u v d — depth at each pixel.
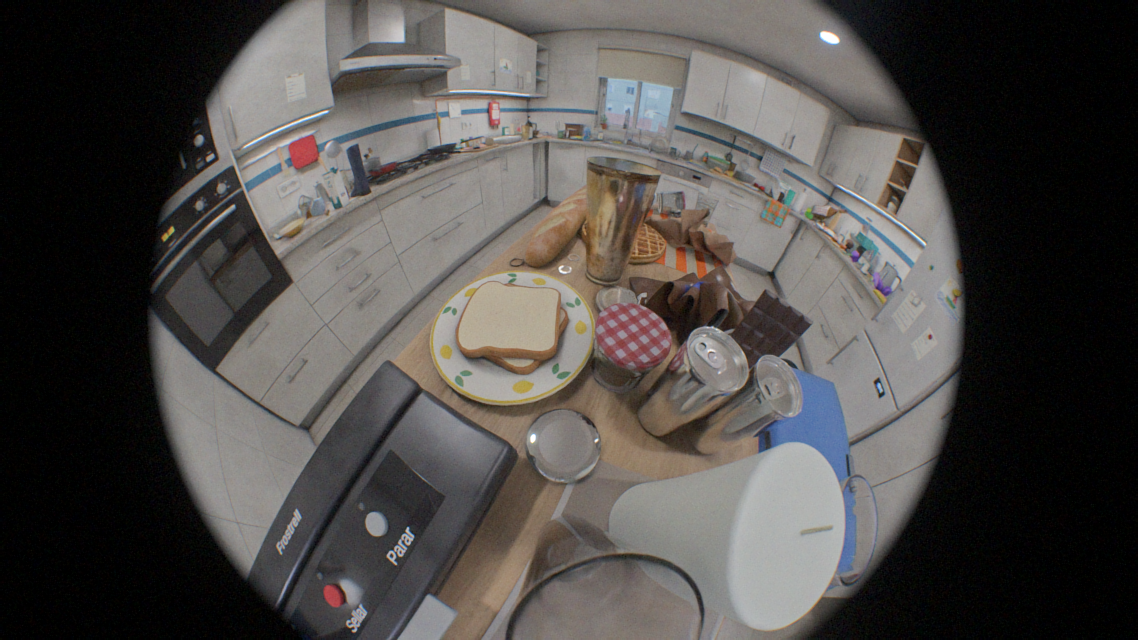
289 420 0.642
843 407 0.628
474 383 0.210
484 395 0.202
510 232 2.328
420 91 1.146
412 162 1.245
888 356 0.380
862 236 0.760
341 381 1.045
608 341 0.186
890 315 0.400
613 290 0.323
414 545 0.079
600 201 0.246
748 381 0.125
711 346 0.140
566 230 0.391
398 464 0.114
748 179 1.702
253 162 0.369
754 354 0.208
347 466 0.100
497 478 0.123
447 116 1.519
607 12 0.991
